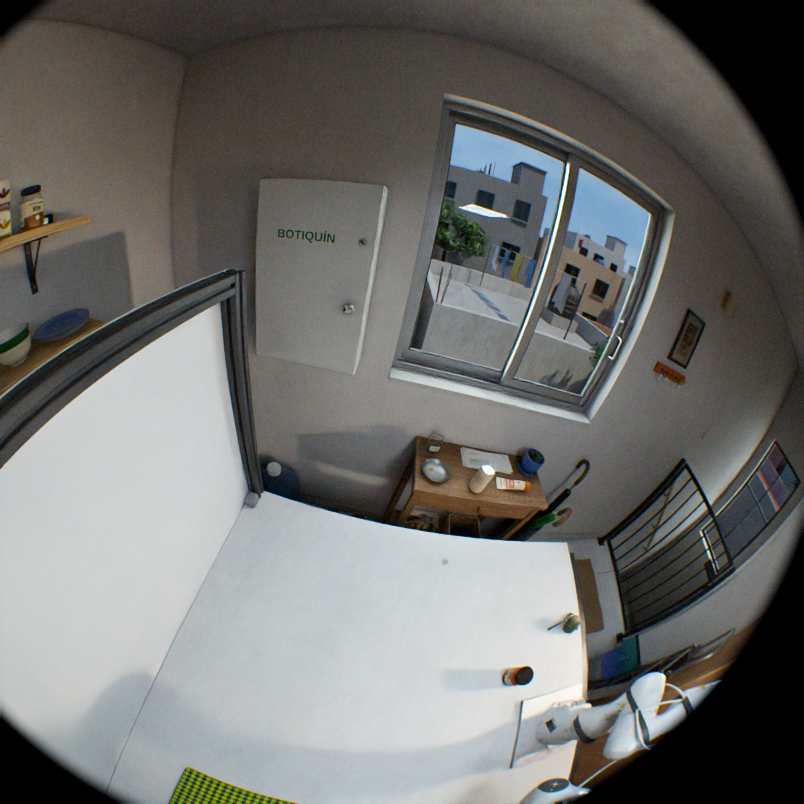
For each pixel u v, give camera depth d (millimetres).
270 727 272
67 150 334
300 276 791
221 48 463
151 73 404
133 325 276
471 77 447
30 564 130
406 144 635
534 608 569
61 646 114
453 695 364
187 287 397
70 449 228
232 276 470
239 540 750
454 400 1068
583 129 416
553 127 459
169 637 408
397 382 1084
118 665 210
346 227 688
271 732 258
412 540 825
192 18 243
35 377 165
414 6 256
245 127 671
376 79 522
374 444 1290
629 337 755
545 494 1247
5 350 305
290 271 788
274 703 340
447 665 453
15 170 206
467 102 523
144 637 318
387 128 617
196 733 195
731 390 520
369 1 260
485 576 700
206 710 271
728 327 427
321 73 530
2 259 290
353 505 1616
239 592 607
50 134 245
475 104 519
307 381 1180
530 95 420
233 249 934
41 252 414
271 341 934
